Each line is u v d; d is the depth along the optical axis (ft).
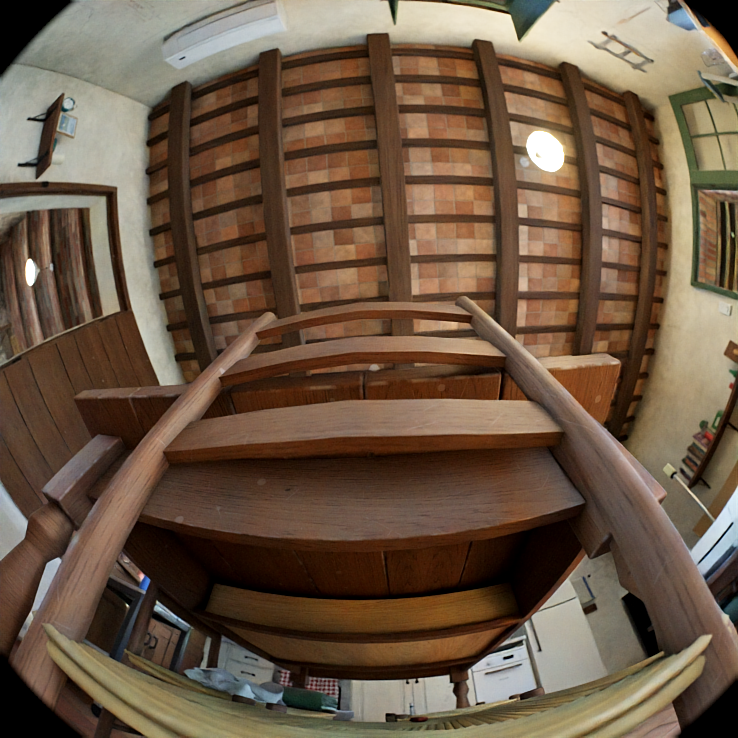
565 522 0.990
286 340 6.728
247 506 0.830
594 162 4.818
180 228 5.530
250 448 0.550
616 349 7.408
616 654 3.440
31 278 4.707
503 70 4.338
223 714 0.186
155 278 6.295
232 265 6.474
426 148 5.443
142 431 1.041
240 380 0.894
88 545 0.277
